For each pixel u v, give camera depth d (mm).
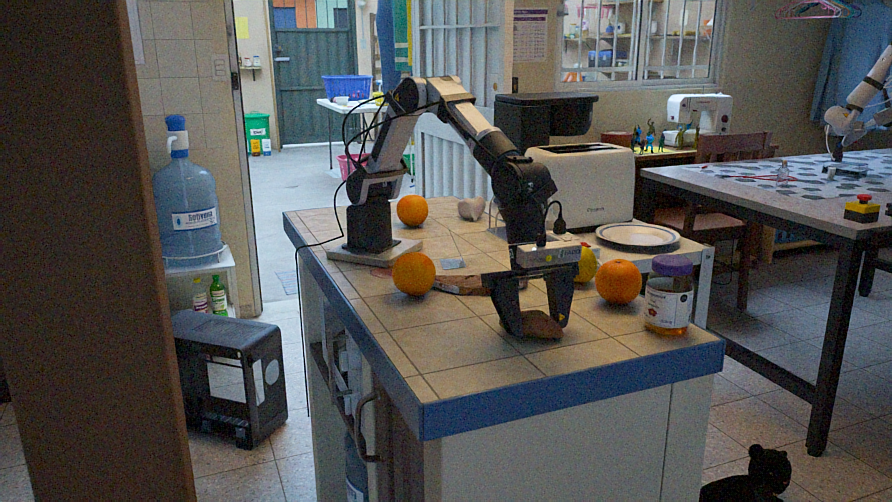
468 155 3011
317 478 1941
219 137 3132
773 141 4475
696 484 1063
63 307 539
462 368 909
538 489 935
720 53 4145
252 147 8049
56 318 539
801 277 3981
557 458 933
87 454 579
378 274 1272
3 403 2617
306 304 1756
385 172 1290
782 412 2545
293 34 8460
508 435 887
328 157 8035
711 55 4159
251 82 8312
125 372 572
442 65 3161
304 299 1762
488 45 2743
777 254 4405
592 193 1602
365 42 8705
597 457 962
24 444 558
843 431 2422
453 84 1102
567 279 1006
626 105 3950
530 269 983
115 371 569
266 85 8389
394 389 910
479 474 887
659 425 993
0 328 526
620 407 952
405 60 5491
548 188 991
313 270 1398
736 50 4148
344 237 1509
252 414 2270
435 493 895
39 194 511
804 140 4582
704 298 1534
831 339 2151
